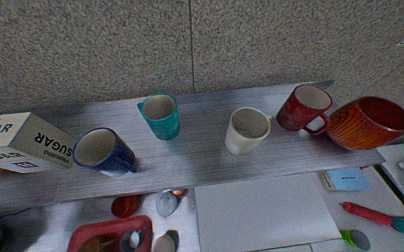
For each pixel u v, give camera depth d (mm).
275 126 383
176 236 669
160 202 621
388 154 1034
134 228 686
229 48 305
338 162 326
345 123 299
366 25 296
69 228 695
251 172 318
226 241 447
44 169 321
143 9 233
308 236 449
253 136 347
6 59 274
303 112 311
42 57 278
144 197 762
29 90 338
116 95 381
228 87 402
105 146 323
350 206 720
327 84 430
